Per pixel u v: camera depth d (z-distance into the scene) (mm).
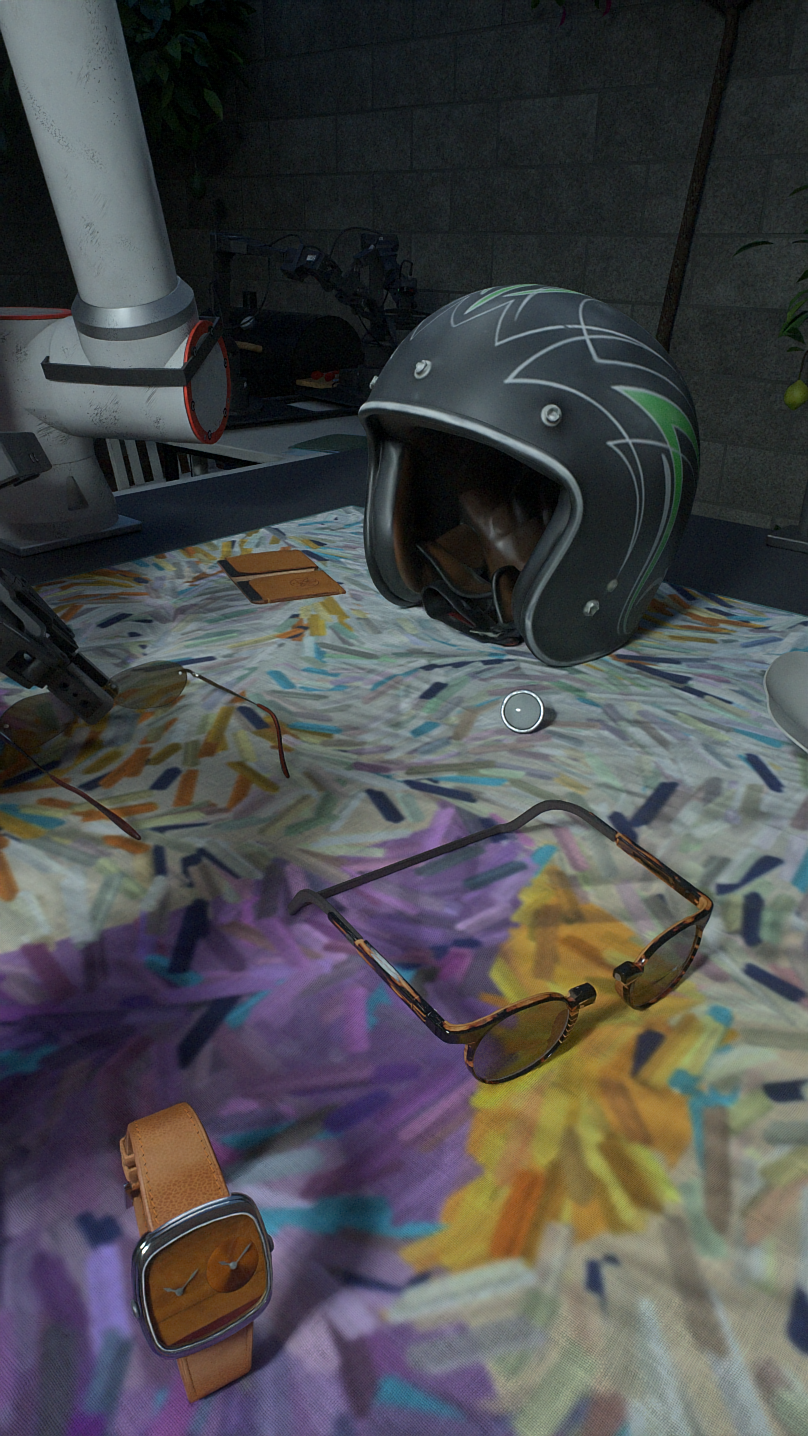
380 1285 312
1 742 635
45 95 775
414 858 515
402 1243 325
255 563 968
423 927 471
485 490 871
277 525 1112
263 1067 392
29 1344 296
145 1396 283
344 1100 377
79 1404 281
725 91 2877
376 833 544
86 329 905
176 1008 421
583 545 685
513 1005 366
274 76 3985
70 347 942
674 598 904
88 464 1037
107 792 581
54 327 954
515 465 868
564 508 679
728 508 3268
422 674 742
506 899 492
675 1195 343
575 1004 380
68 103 777
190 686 717
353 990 432
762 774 610
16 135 4092
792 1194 344
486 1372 289
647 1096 381
